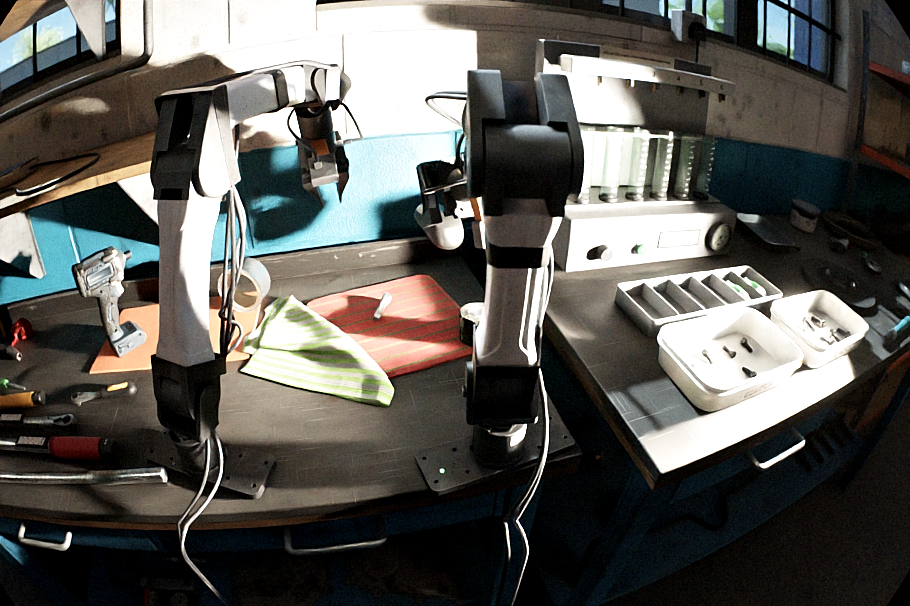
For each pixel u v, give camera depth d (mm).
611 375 656
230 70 781
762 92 1083
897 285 880
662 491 595
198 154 434
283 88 569
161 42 700
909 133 1364
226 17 722
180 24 694
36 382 657
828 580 989
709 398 565
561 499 1263
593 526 1175
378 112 912
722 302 763
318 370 735
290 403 676
